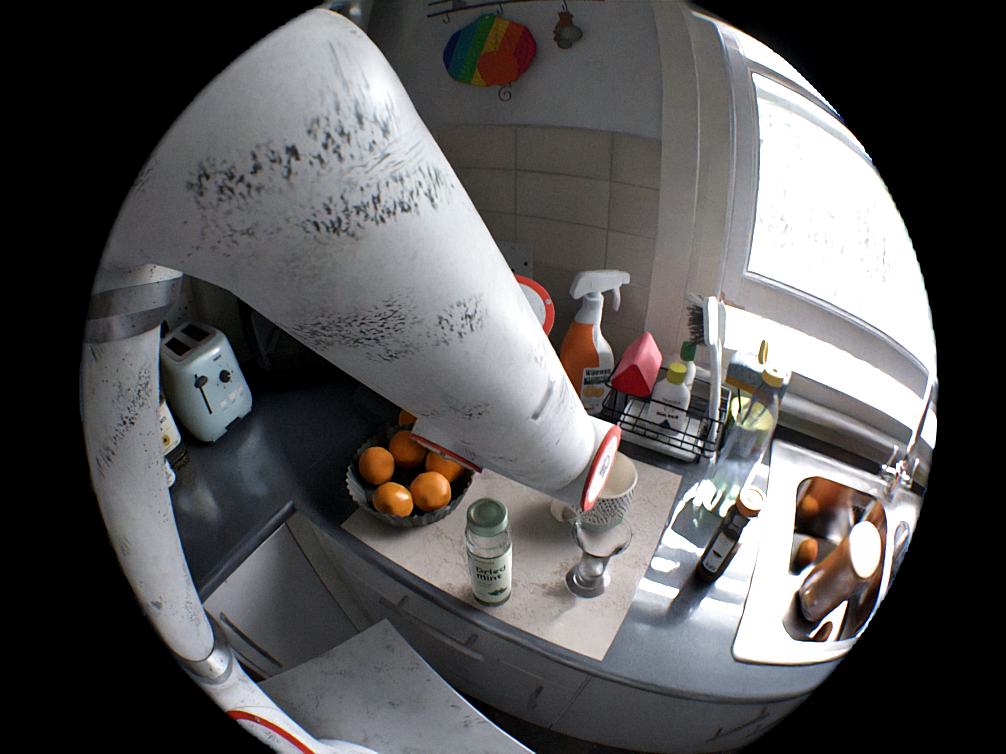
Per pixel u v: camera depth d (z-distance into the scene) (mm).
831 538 669
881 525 525
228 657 206
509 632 477
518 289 175
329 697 354
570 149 733
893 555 477
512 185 837
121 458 125
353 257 95
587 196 773
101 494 108
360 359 131
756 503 431
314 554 738
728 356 795
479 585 468
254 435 758
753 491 446
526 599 514
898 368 565
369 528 602
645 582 527
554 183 791
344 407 836
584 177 755
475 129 797
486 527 404
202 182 56
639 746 714
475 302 138
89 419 99
